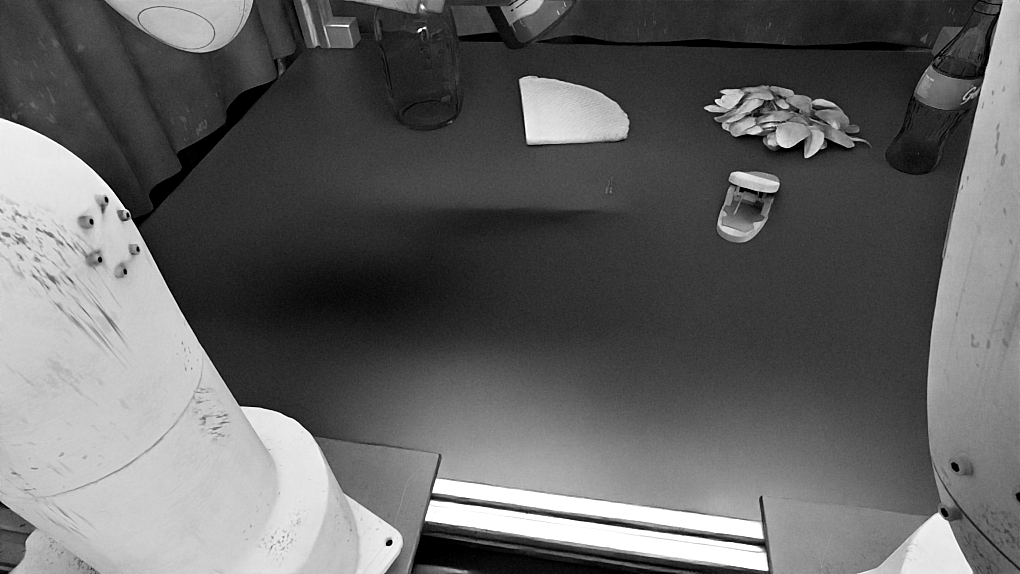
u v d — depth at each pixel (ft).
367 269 1.882
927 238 1.862
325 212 2.105
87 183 0.551
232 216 2.114
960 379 0.343
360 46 3.114
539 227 1.990
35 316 0.506
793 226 1.933
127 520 0.694
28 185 0.495
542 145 2.350
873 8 2.766
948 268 0.355
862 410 1.440
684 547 1.134
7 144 0.499
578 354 1.602
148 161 2.224
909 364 1.528
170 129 2.385
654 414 1.459
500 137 2.407
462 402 1.510
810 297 1.709
